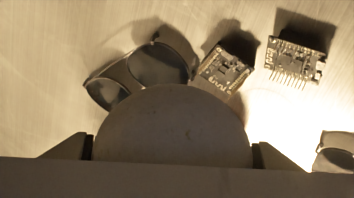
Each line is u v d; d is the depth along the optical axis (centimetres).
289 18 50.3
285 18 50.4
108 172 16.4
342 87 53.0
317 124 56.9
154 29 56.3
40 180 15.9
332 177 16.9
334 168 58.0
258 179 16.6
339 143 57.5
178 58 56.3
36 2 59.3
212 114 19.7
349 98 53.6
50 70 65.2
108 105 63.8
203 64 55.4
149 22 55.9
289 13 50.0
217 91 58.6
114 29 58.0
